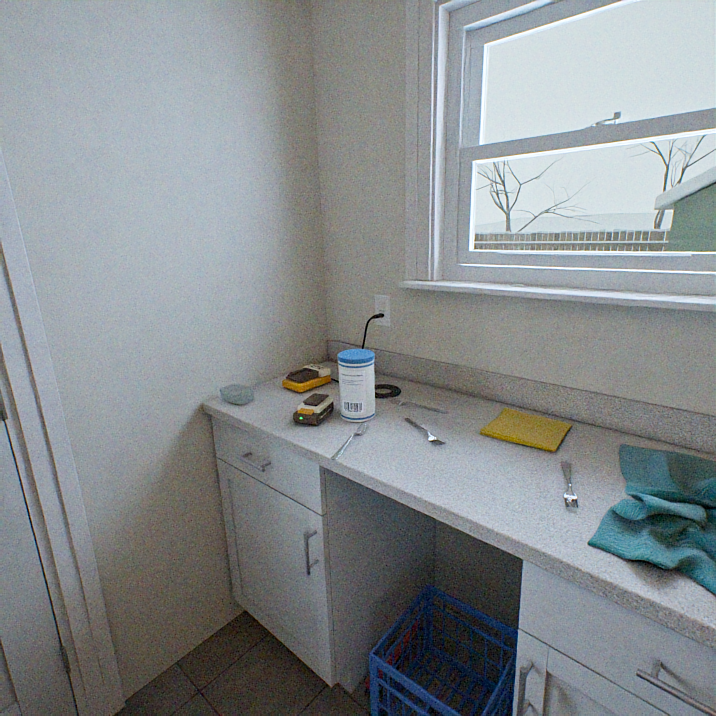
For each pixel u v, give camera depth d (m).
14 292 1.086
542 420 1.258
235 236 1.515
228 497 1.586
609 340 1.195
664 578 0.724
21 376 1.130
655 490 0.875
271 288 1.659
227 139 1.440
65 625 1.319
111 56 1.173
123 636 1.456
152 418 1.405
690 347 1.084
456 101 1.379
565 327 1.261
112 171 1.214
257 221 1.569
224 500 1.612
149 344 1.360
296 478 1.281
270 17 1.485
